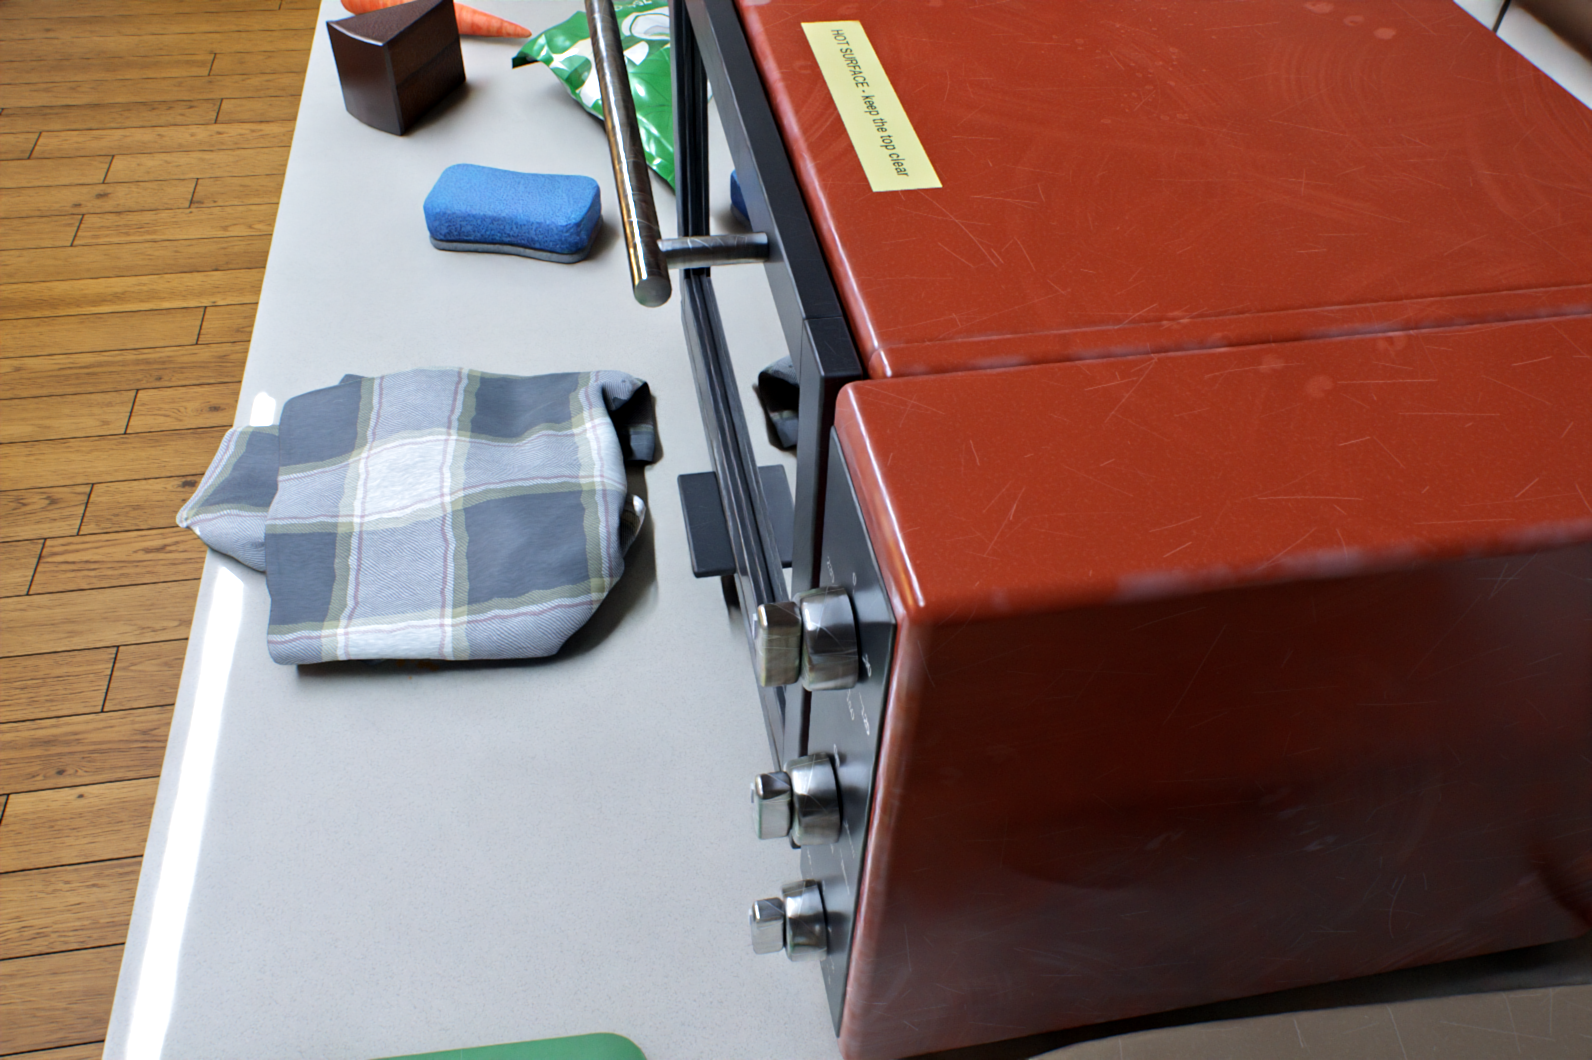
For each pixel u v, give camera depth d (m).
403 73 0.917
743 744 0.573
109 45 2.949
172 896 0.511
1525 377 0.339
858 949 0.392
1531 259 0.380
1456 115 0.442
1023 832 0.351
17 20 3.021
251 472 0.673
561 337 0.776
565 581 0.601
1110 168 0.408
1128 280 0.364
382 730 0.571
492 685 0.590
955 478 0.303
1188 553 0.289
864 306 0.351
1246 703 0.324
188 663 0.593
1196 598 0.287
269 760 0.558
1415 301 0.362
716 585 0.639
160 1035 0.472
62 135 2.661
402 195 0.881
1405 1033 0.295
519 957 0.499
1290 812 0.373
